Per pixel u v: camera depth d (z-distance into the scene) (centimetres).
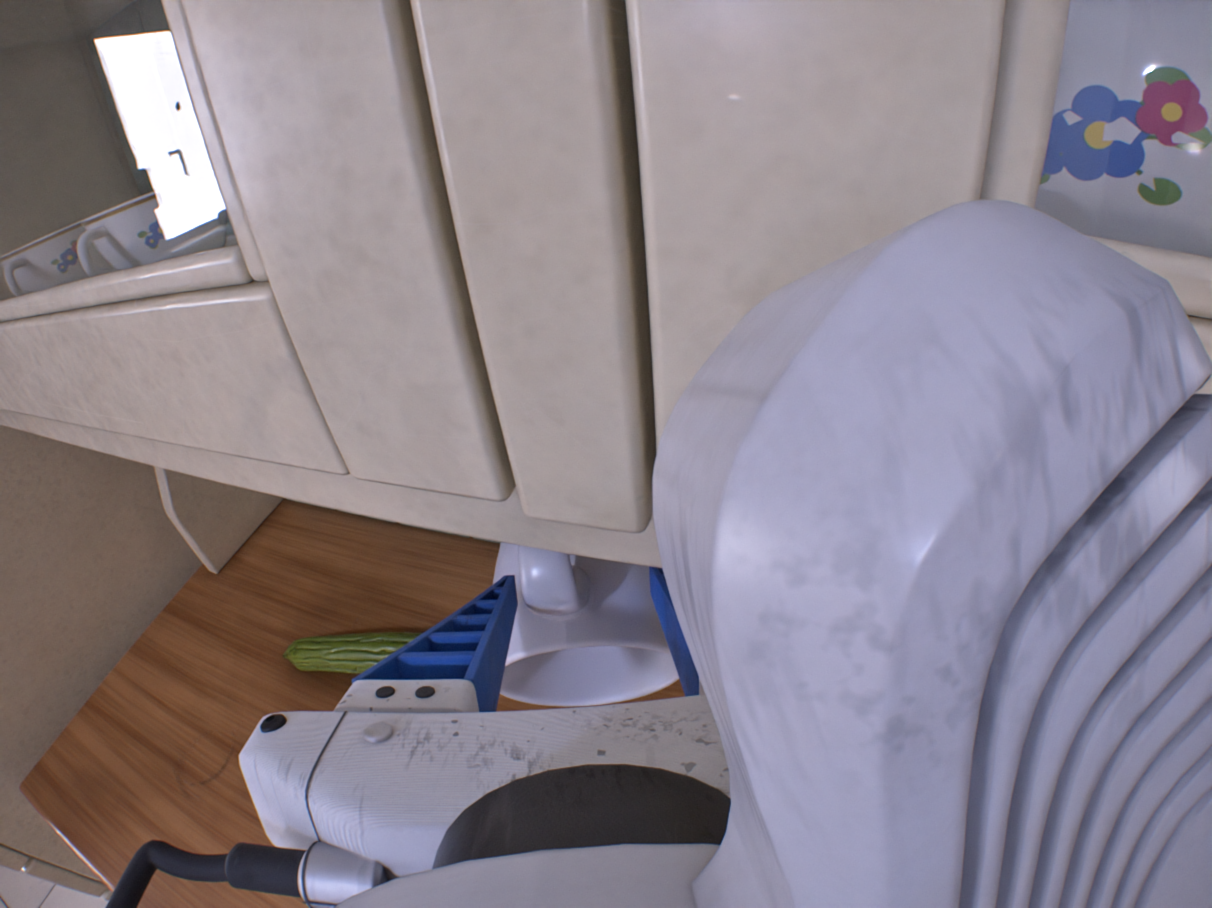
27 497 38.2
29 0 20.4
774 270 6.8
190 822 32.2
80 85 31.9
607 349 8.3
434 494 15.2
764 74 5.3
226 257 9.7
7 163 28.1
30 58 27.3
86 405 15.9
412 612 49.5
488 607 16.8
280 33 6.2
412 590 51.8
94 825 30.8
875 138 5.4
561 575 16.9
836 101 5.3
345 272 8.8
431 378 9.7
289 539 59.1
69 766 34.8
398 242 8.1
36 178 30.7
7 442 36.0
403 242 8.1
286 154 7.6
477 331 9.4
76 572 43.3
